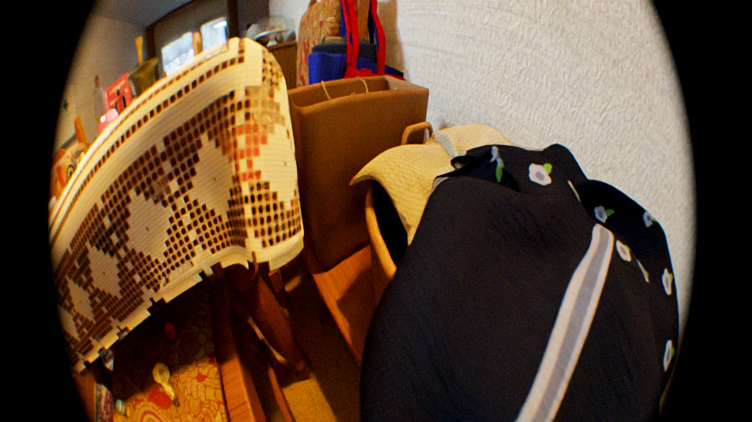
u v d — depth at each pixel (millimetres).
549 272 81
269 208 537
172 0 1090
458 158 188
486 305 85
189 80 79
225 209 133
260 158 123
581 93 173
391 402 90
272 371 438
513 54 275
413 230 168
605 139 149
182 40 2018
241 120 111
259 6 3132
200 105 93
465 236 110
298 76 712
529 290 79
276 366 518
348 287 345
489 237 108
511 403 50
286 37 1305
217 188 127
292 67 1195
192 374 157
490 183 126
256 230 520
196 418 119
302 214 405
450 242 109
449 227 116
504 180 139
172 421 92
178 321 198
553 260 89
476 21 310
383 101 284
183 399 125
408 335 98
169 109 74
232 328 262
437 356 86
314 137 236
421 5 401
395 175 200
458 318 87
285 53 1109
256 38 1007
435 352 87
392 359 99
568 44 160
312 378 585
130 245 65
